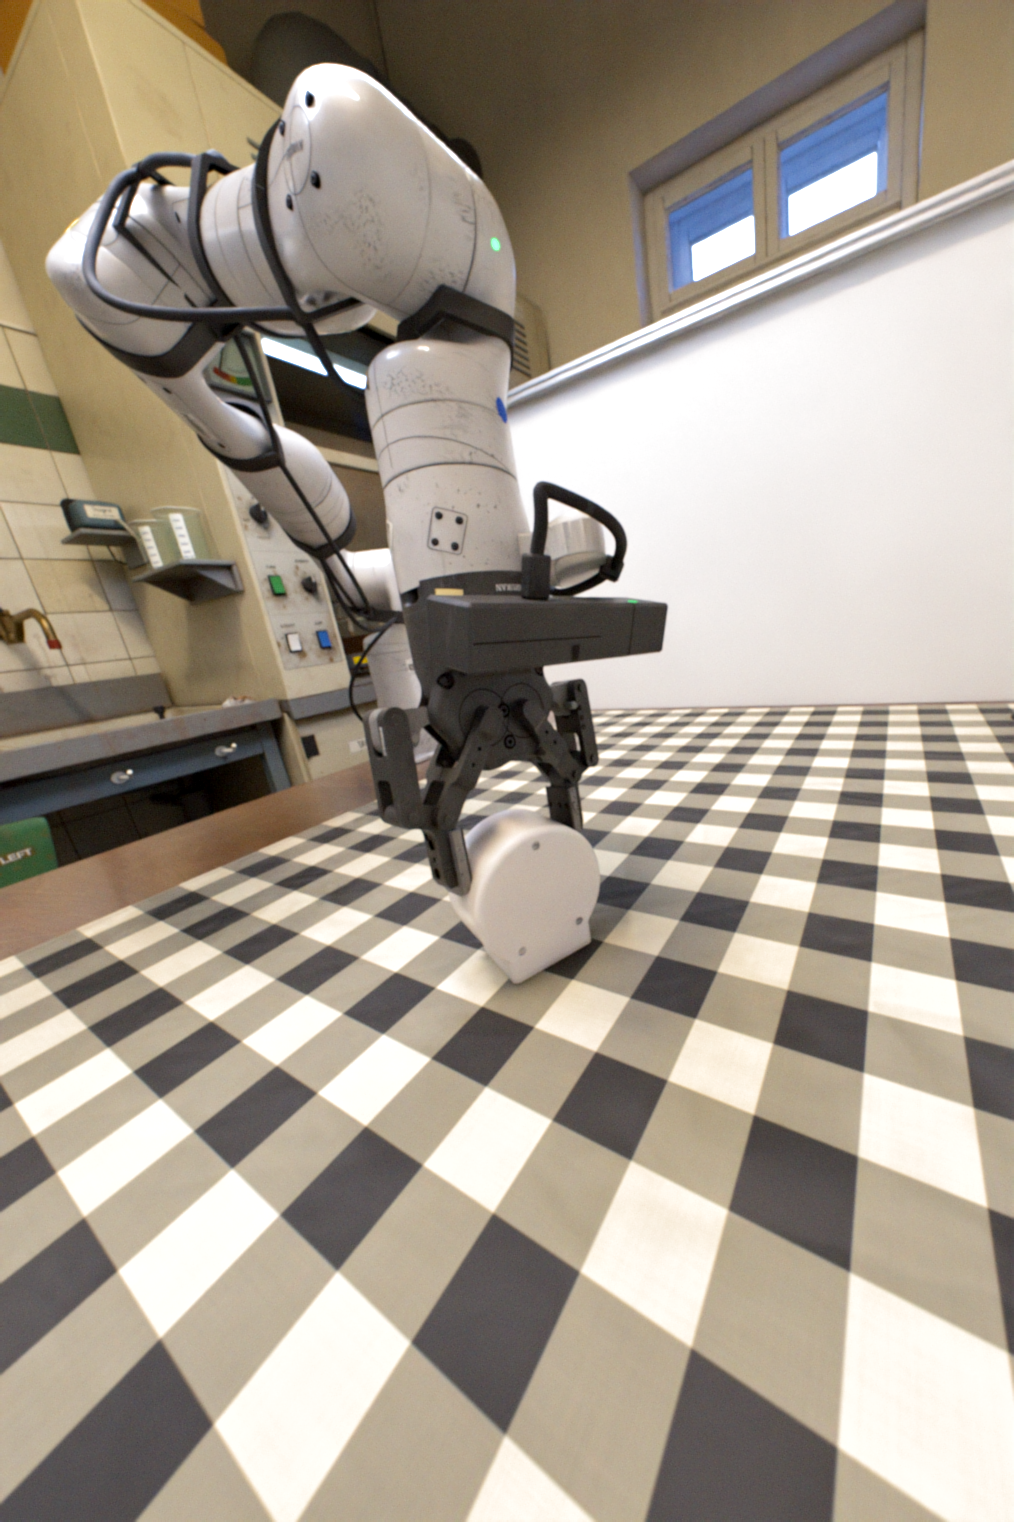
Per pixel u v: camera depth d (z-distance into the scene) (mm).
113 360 1270
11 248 1345
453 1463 120
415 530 233
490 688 269
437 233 221
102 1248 176
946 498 681
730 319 742
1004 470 644
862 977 251
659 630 260
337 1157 197
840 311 677
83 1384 142
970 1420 117
